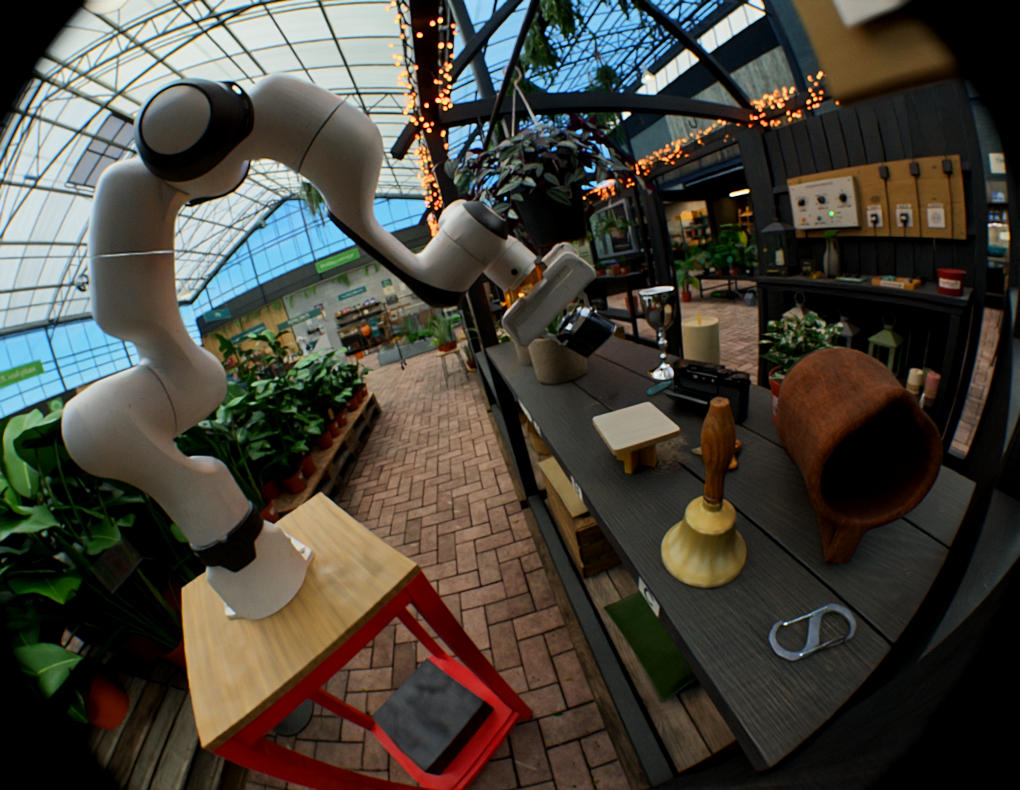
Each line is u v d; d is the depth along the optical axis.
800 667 0.102
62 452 0.493
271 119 0.210
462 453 2.450
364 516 1.919
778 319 1.611
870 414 0.114
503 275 0.517
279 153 0.246
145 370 0.236
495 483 1.966
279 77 0.195
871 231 0.800
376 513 1.925
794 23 2.190
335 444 2.472
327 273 11.357
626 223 2.729
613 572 1.037
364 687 0.812
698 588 0.197
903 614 0.079
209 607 0.312
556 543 1.207
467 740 0.527
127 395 0.201
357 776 0.251
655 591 0.211
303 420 1.970
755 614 0.154
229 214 8.140
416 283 0.440
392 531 1.722
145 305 0.203
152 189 0.172
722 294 5.083
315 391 2.397
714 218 8.302
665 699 0.498
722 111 1.116
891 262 0.768
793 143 1.025
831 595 0.131
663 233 2.538
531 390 0.716
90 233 0.136
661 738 0.446
